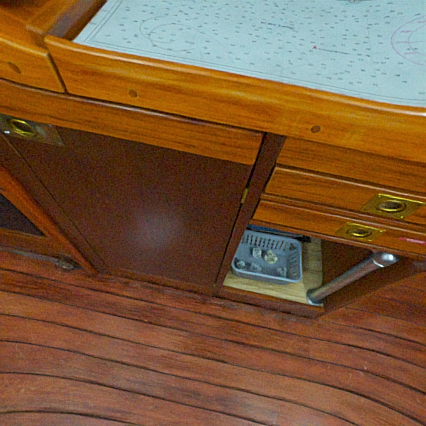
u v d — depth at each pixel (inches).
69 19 12.37
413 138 11.21
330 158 13.56
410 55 13.89
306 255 42.26
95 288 41.52
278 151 13.84
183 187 18.21
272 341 39.57
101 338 37.93
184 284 39.30
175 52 12.57
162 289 42.25
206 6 15.44
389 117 10.61
